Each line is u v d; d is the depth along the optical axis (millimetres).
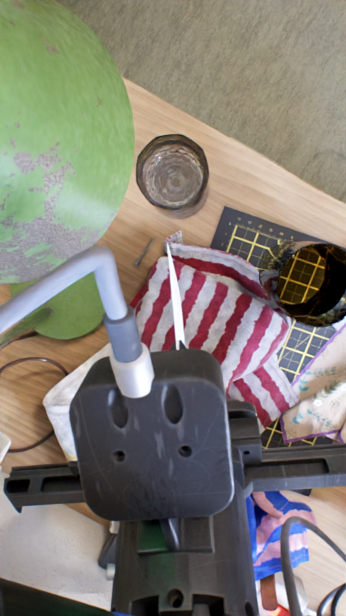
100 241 557
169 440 141
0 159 145
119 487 146
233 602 165
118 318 121
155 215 548
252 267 526
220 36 1323
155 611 170
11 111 142
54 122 160
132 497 147
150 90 1357
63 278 108
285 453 224
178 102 1358
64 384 562
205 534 176
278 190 536
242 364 495
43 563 515
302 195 535
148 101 528
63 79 165
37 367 587
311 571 612
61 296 546
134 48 1341
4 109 140
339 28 1302
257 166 533
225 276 545
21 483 234
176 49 1335
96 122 183
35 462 609
